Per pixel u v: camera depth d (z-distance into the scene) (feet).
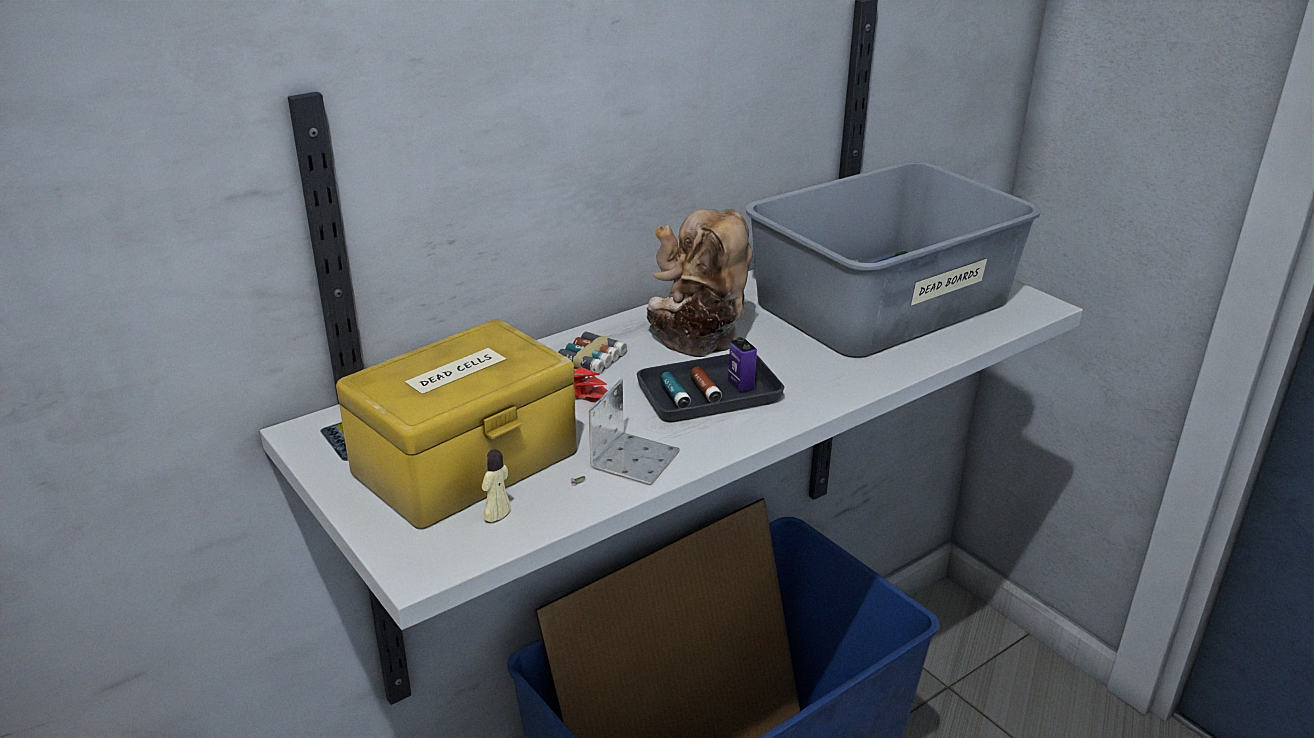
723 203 4.161
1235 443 4.693
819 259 3.701
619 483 3.154
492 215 3.567
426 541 2.924
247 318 3.208
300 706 3.934
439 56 3.230
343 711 4.068
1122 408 5.133
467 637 4.297
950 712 5.511
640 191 3.895
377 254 3.376
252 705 3.803
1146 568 5.220
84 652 3.337
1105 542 5.444
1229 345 4.553
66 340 2.928
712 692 4.864
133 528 3.265
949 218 4.321
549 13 3.389
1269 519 4.782
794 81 4.121
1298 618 4.811
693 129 3.924
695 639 4.768
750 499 5.028
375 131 3.207
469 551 2.890
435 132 3.323
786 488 5.161
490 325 3.310
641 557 4.565
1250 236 4.347
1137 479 5.183
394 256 3.414
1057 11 4.797
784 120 4.173
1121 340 5.029
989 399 5.778
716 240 3.544
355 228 3.296
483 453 3.007
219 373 3.226
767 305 4.063
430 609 2.763
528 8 3.339
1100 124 4.792
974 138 4.921
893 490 5.738
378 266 3.395
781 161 4.254
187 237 3.007
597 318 4.020
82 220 2.829
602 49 3.557
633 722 4.624
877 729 4.545
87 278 2.895
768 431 3.394
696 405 3.501
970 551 6.230
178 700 3.612
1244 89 4.256
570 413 3.191
